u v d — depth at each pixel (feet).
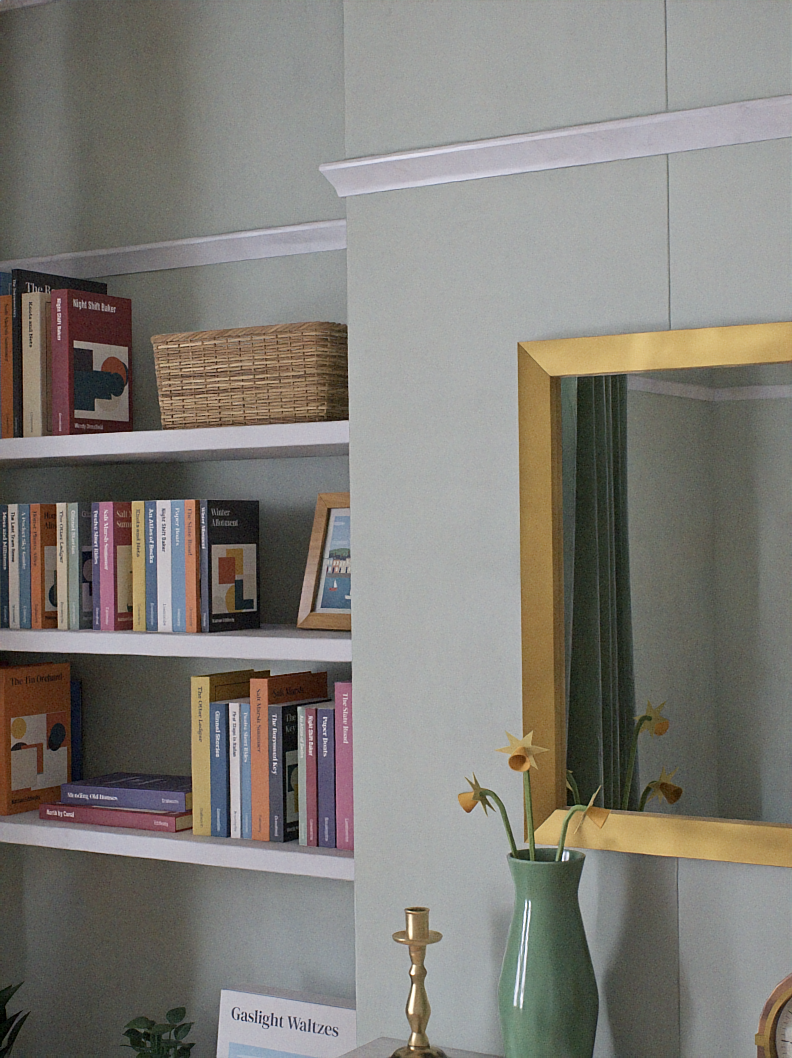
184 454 8.816
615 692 7.005
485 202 7.380
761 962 6.747
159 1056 9.163
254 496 9.480
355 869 7.729
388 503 7.635
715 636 6.782
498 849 7.352
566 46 7.180
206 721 8.569
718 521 6.774
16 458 9.029
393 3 7.618
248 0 9.497
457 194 7.451
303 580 9.311
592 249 7.120
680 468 6.856
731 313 6.808
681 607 6.855
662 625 6.898
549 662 7.102
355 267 7.724
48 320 9.269
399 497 7.606
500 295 7.343
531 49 7.265
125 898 9.962
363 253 7.702
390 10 7.626
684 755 6.850
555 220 7.207
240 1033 8.839
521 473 7.167
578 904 6.827
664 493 6.891
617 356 6.940
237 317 9.539
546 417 7.106
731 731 6.749
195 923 9.697
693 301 6.890
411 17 7.570
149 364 9.864
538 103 7.248
